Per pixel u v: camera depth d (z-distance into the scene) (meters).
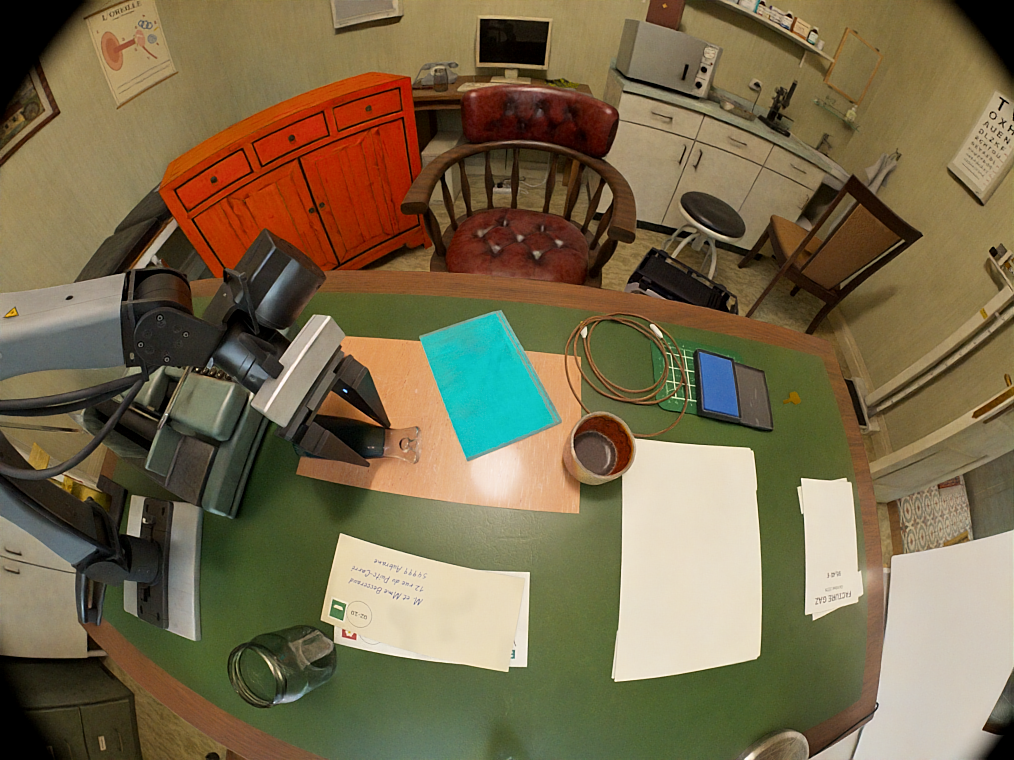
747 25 0.852
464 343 0.468
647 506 0.380
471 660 0.291
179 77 0.744
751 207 1.506
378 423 0.374
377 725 0.242
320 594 0.308
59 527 0.104
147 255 0.789
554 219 1.040
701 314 0.535
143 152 0.798
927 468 0.698
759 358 0.502
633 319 0.514
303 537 0.335
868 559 0.338
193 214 0.703
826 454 0.425
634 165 1.457
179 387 0.276
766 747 0.208
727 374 0.459
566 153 0.915
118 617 0.212
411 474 0.383
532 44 1.141
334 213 1.157
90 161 0.483
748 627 0.307
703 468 0.405
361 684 0.265
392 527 0.354
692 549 0.357
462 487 0.380
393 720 0.248
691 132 1.218
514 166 1.003
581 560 0.351
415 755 0.229
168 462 0.277
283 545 0.327
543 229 1.027
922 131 0.593
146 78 0.531
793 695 0.252
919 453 0.607
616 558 0.353
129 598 0.226
